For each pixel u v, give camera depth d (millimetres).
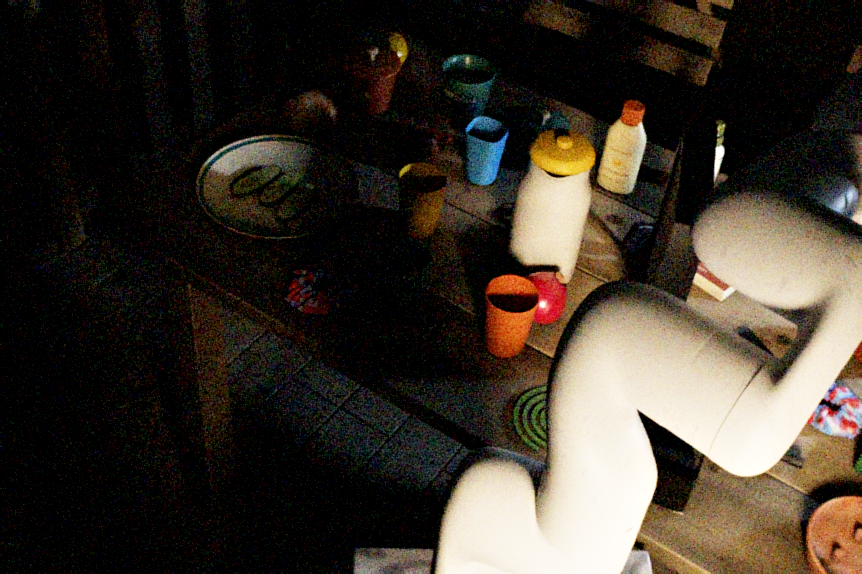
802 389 716
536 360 1534
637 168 1786
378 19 3302
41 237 2495
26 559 2061
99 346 2456
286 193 1723
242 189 1719
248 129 1855
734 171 3153
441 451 2334
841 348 726
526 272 1613
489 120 1775
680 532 1349
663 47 2303
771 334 1615
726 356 737
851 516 1383
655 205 1809
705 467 1425
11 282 2451
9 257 2409
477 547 866
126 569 2066
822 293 730
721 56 3231
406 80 2006
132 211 1679
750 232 754
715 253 776
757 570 1320
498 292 1523
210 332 1843
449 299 1605
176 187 1730
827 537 1357
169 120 2669
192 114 2745
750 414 716
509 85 2025
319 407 2389
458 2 3053
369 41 2089
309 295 1567
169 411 2343
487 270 1658
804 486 1418
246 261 1623
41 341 2451
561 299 1546
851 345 736
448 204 1762
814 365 717
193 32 2596
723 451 732
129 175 2663
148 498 2182
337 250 1659
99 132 2475
